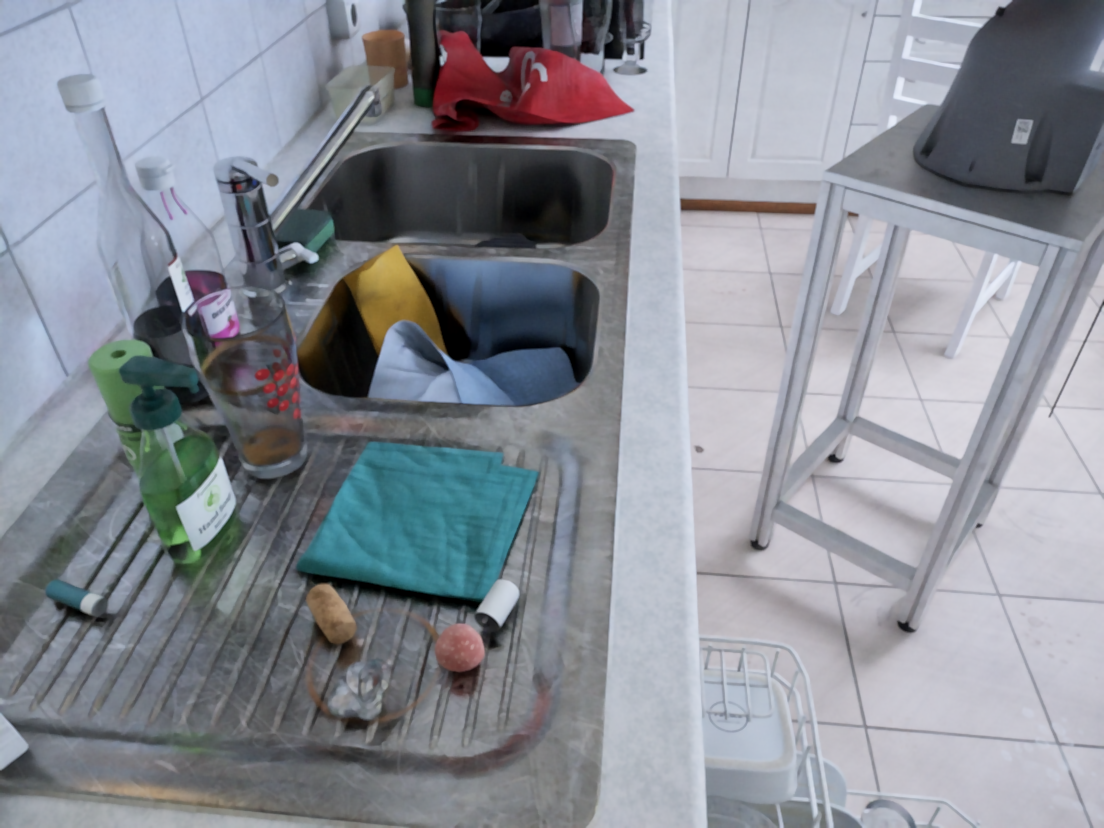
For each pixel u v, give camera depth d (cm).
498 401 95.9
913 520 192.0
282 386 68.5
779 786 75.3
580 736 53.7
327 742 54.8
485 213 140.4
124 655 59.9
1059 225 116.2
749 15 270.7
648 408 80.7
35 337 79.8
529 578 65.4
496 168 135.7
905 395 228.7
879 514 193.6
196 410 81.0
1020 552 184.2
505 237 132.0
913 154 136.6
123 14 90.5
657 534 67.8
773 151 297.6
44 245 80.3
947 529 149.9
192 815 50.3
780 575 179.7
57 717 56.4
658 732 54.2
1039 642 165.7
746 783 75.3
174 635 61.6
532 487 73.1
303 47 139.1
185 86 103.6
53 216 81.5
